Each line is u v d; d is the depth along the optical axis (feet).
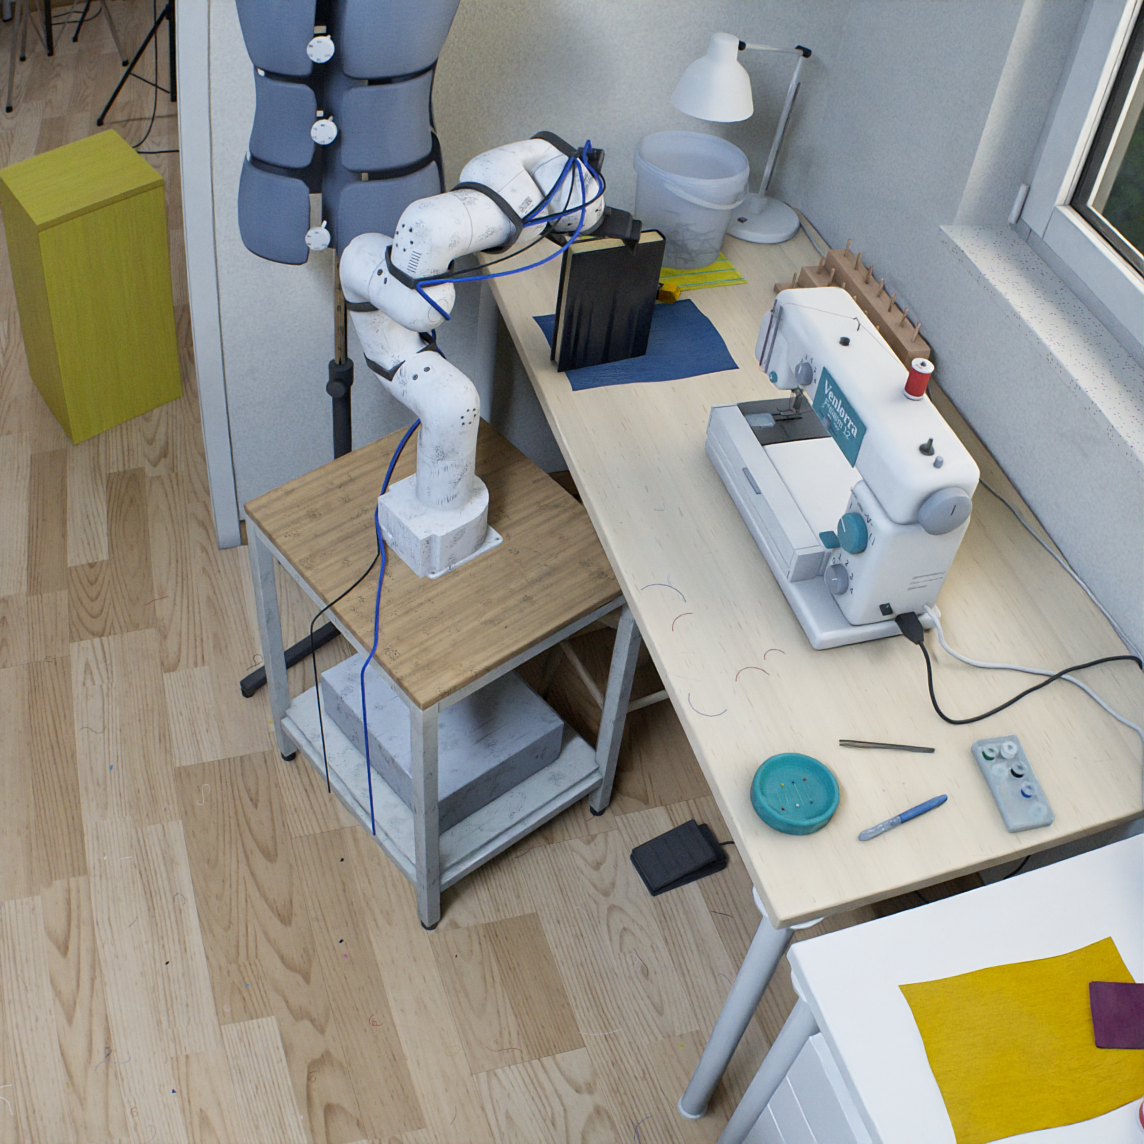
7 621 7.489
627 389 6.191
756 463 5.549
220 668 7.600
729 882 7.278
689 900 7.152
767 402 5.856
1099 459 5.714
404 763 6.437
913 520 4.789
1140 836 4.906
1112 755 5.168
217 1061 5.946
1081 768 5.091
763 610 5.361
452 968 6.598
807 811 4.660
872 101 6.865
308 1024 6.205
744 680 5.090
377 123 5.026
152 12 14.313
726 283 6.990
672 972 6.828
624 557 5.424
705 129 7.208
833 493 5.508
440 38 4.864
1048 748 5.132
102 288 7.939
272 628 6.369
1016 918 4.555
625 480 5.746
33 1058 5.676
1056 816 4.904
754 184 7.665
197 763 7.114
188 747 7.173
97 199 7.442
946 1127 3.953
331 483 5.932
